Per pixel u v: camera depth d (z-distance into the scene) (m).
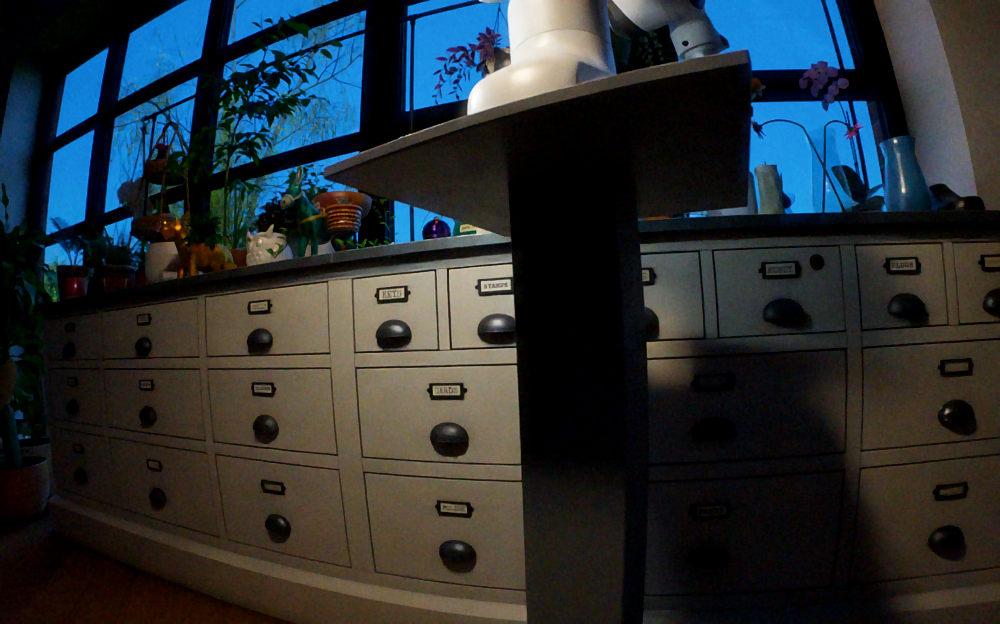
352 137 1.487
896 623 0.605
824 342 0.685
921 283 0.635
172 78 1.779
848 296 0.673
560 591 0.396
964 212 0.586
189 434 1.047
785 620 0.666
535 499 0.409
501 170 0.388
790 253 0.702
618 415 0.372
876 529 0.649
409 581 0.880
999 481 0.583
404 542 0.883
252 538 0.994
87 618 0.817
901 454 0.641
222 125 1.386
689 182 0.422
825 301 0.685
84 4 1.784
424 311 0.871
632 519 0.390
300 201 0.960
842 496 0.671
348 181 0.387
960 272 0.613
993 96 0.775
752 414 0.719
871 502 0.654
